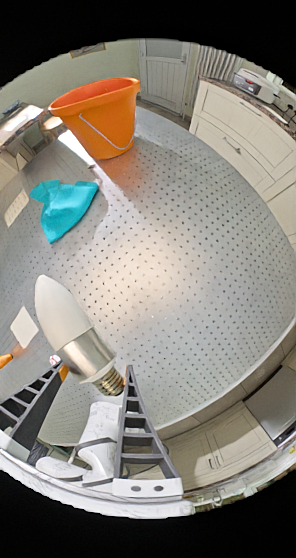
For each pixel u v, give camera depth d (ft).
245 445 1.547
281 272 1.285
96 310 1.324
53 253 1.344
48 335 0.309
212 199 1.317
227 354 1.288
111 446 0.738
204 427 3.291
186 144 1.339
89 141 0.992
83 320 0.356
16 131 0.747
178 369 1.297
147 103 3.783
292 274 1.280
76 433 1.303
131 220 1.331
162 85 2.373
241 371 1.278
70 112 0.527
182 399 1.288
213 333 1.296
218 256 1.307
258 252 1.297
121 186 1.340
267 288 1.288
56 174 1.366
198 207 1.319
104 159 1.353
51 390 0.253
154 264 1.319
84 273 1.332
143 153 1.343
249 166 2.269
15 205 1.373
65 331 0.311
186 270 1.312
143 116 1.360
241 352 1.283
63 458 2.715
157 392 1.297
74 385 1.317
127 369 0.373
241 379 1.284
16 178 1.392
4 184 1.411
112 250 1.330
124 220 1.332
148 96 3.390
